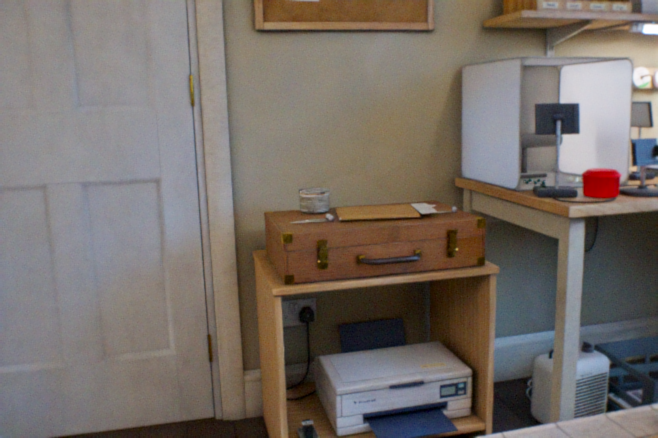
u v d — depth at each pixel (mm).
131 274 1859
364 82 1910
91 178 1772
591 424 460
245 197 1885
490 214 1856
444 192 2038
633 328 2301
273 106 1857
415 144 1985
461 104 1998
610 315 2286
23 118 1700
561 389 1530
